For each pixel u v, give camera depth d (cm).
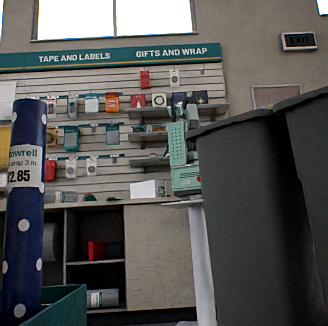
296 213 86.3
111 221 273.3
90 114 297.8
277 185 81.6
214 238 88.5
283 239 78.1
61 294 50.7
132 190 253.9
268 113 82.2
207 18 327.5
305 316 77.5
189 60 309.2
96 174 273.7
